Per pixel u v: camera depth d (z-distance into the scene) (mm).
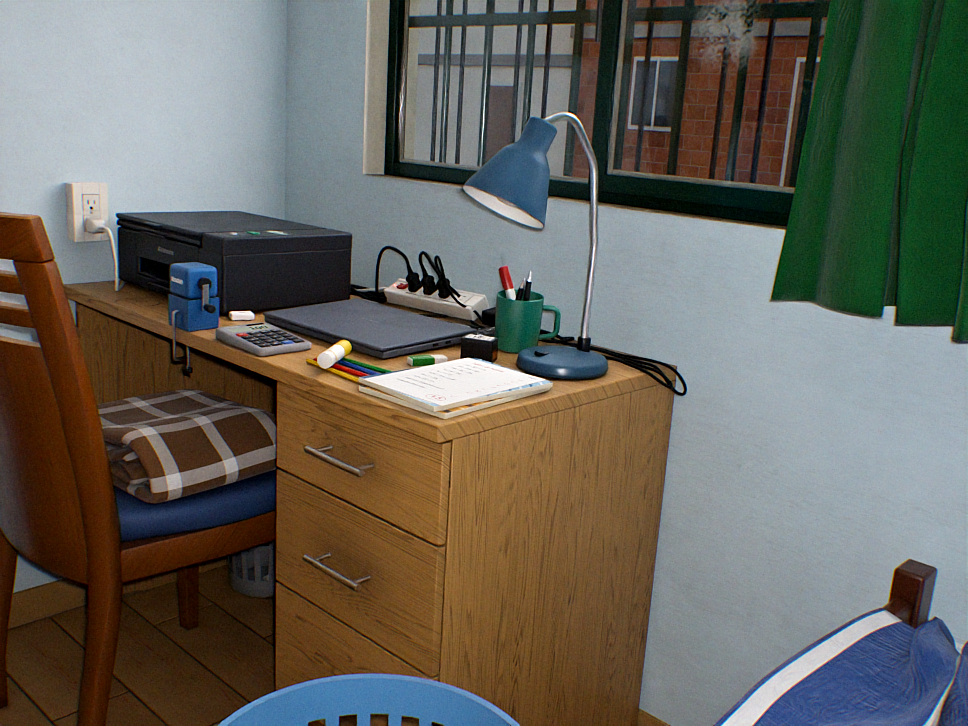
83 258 2047
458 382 1396
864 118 1244
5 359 1452
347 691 1122
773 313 1514
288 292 1882
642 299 1683
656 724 1790
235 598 2293
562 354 1544
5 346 1438
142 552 1574
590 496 1539
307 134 2278
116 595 1554
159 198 2141
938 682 1076
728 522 1626
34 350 1419
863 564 1470
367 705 1130
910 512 1409
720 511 1634
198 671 1991
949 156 1181
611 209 1702
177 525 1616
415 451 1307
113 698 1884
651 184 1673
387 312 1803
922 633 1175
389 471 1352
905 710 1075
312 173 2286
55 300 1372
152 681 1947
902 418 1398
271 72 2273
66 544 1552
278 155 2336
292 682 1614
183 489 1597
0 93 1861
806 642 1556
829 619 1523
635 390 1569
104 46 1983
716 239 1566
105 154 2033
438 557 1308
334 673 1522
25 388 1460
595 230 1536
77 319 2041
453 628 1362
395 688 1127
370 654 1447
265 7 2225
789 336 1501
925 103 1168
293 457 1515
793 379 1507
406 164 2134
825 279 1333
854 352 1433
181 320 1677
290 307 1922
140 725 1809
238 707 1881
